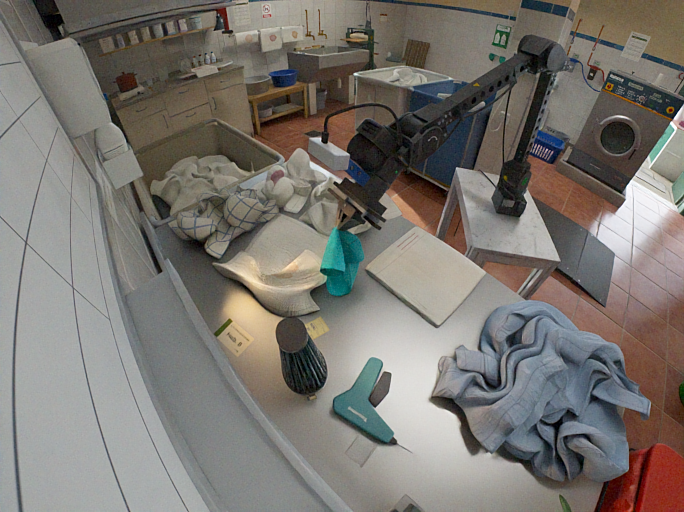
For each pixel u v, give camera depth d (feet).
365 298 2.073
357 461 1.324
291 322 1.242
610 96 6.453
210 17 7.384
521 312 1.685
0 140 0.323
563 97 9.946
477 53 11.781
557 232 6.594
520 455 1.214
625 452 1.006
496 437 1.247
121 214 1.608
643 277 5.681
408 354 1.774
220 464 0.425
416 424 1.463
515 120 5.480
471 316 1.962
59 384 0.234
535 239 2.613
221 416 0.490
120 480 0.225
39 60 0.642
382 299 2.068
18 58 0.532
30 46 0.770
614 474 0.890
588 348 1.361
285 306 1.894
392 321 1.944
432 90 6.969
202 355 0.578
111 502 0.189
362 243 2.451
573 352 1.399
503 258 2.554
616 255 6.250
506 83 1.523
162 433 0.405
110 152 1.687
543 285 5.567
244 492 0.394
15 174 0.342
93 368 0.330
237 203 2.428
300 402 1.553
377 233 2.539
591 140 7.699
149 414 0.411
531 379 1.288
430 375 1.671
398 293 2.072
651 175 10.467
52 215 0.445
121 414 0.325
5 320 0.199
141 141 7.024
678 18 5.232
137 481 0.250
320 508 0.385
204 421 0.479
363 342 1.835
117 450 0.259
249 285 1.945
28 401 0.176
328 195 2.638
